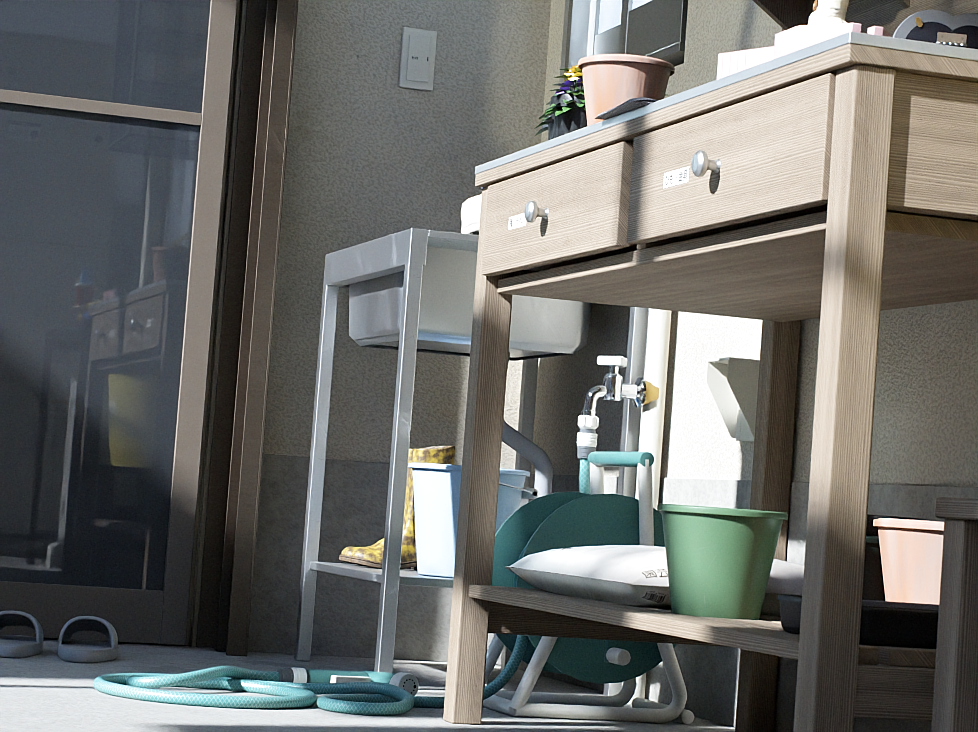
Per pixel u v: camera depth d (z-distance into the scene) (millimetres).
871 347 2399
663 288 3244
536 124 4903
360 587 4753
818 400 2417
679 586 2924
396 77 4816
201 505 4679
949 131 2442
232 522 4637
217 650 4621
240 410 4649
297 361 4736
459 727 3411
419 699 3680
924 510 3236
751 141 2616
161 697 3445
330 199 4767
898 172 2423
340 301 4766
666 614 2892
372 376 4781
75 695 3470
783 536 3624
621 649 3641
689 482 4006
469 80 4862
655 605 3070
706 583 2900
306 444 4736
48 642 4528
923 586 2791
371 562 4371
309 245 4751
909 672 2409
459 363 4836
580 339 4300
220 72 4675
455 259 4224
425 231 4050
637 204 2923
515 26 4896
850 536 2385
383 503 4773
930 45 2424
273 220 4585
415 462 4432
